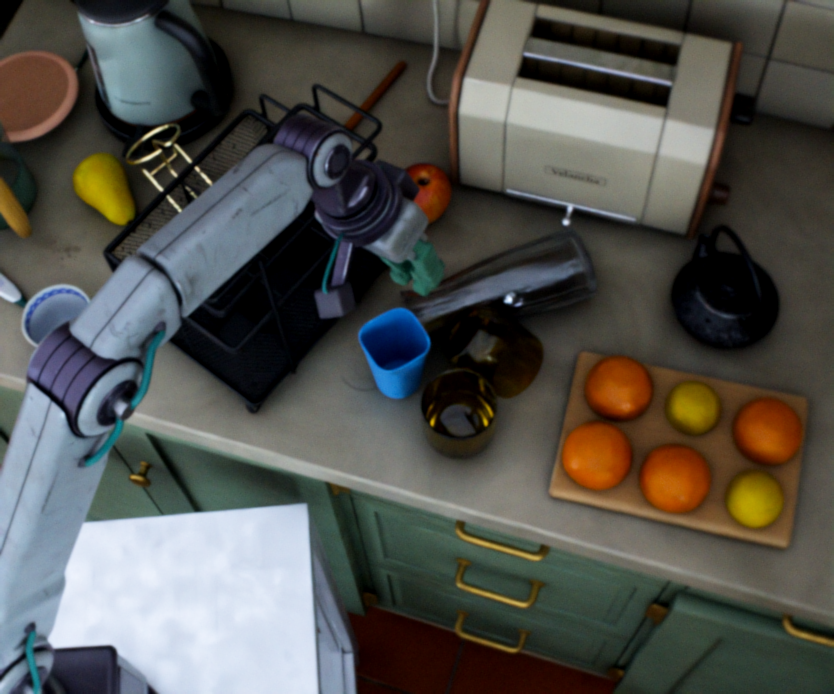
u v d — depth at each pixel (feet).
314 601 4.327
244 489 5.101
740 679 5.064
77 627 4.411
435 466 4.080
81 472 2.796
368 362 4.290
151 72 4.492
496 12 4.116
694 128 3.786
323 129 2.819
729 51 3.886
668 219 4.176
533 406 4.111
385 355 4.216
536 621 5.605
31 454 2.699
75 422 2.623
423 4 4.638
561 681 6.516
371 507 4.858
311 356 4.340
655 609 4.637
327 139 2.808
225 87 4.845
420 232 3.140
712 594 4.320
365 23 4.877
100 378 2.593
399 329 4.096
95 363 2.592
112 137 4.930
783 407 3.787
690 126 3.789
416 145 4.655
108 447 2.728
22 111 4.887
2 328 4.620
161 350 4.456
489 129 4.098
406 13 4.726
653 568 3.837
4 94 4.946
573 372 4.139
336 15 4.898
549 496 3.965
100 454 2.742
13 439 2.728
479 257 4.396
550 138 4.014
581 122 3.925
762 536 3.727
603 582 4.663
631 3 4.203
